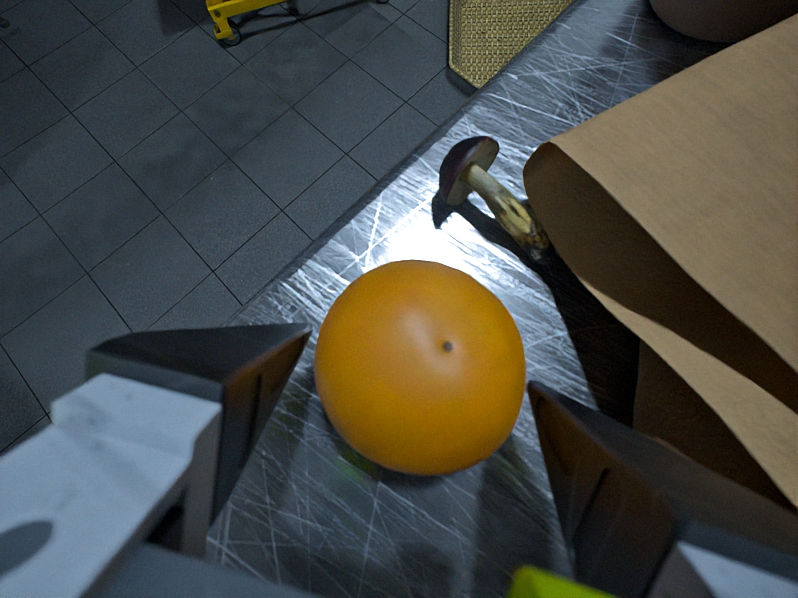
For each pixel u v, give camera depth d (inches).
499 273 6.39
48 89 54.32
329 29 54.55
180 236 45.81
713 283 4.09
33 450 2.01
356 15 55.01
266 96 51.58
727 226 4.37
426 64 51.39
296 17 55.75
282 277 6.66
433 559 5.22
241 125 50.35
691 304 4.81
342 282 6.53
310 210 45.70
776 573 2.10
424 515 5.38
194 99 52.26
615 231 5.81
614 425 3.42
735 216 4.41
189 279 43.98
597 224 5.94
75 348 42.35
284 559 5.34
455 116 7.48
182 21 56.89
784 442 3.77
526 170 5.94
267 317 6.43
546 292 6.24
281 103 51.03
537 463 5.48
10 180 49.90
